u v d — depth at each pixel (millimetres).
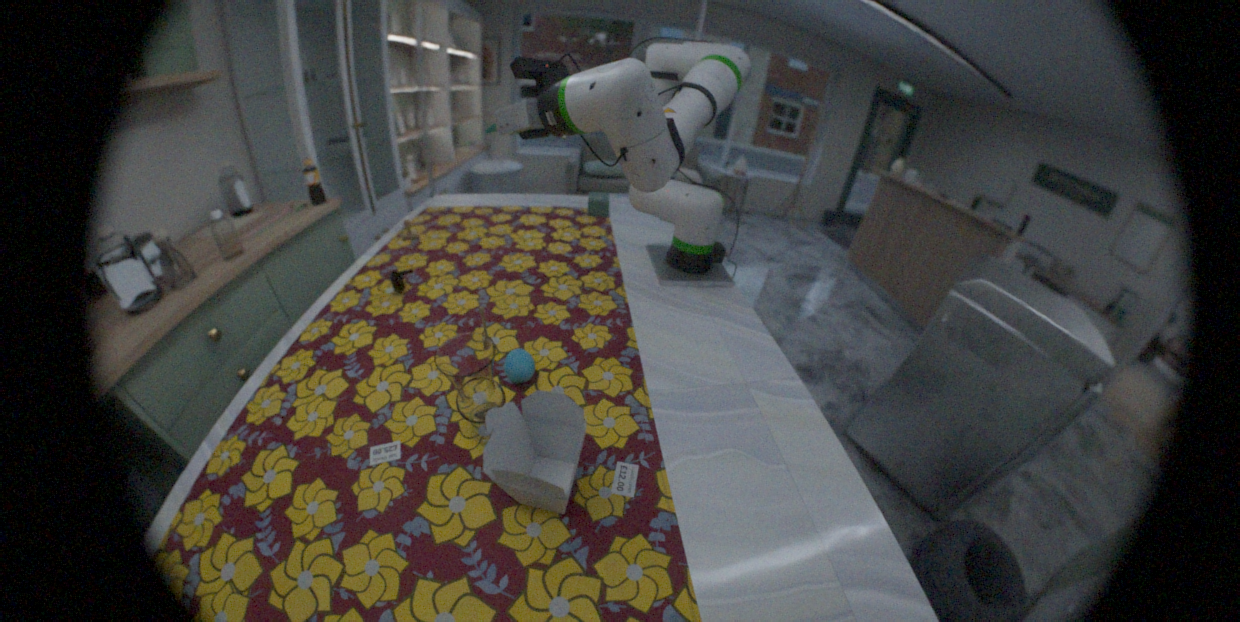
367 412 454
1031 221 2296
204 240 552
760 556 360
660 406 579
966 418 823
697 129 567
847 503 425
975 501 967
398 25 1398
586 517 393
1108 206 1412
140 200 374
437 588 273
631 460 479
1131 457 913
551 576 318
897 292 2357
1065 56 910
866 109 3455
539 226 1191
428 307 719
